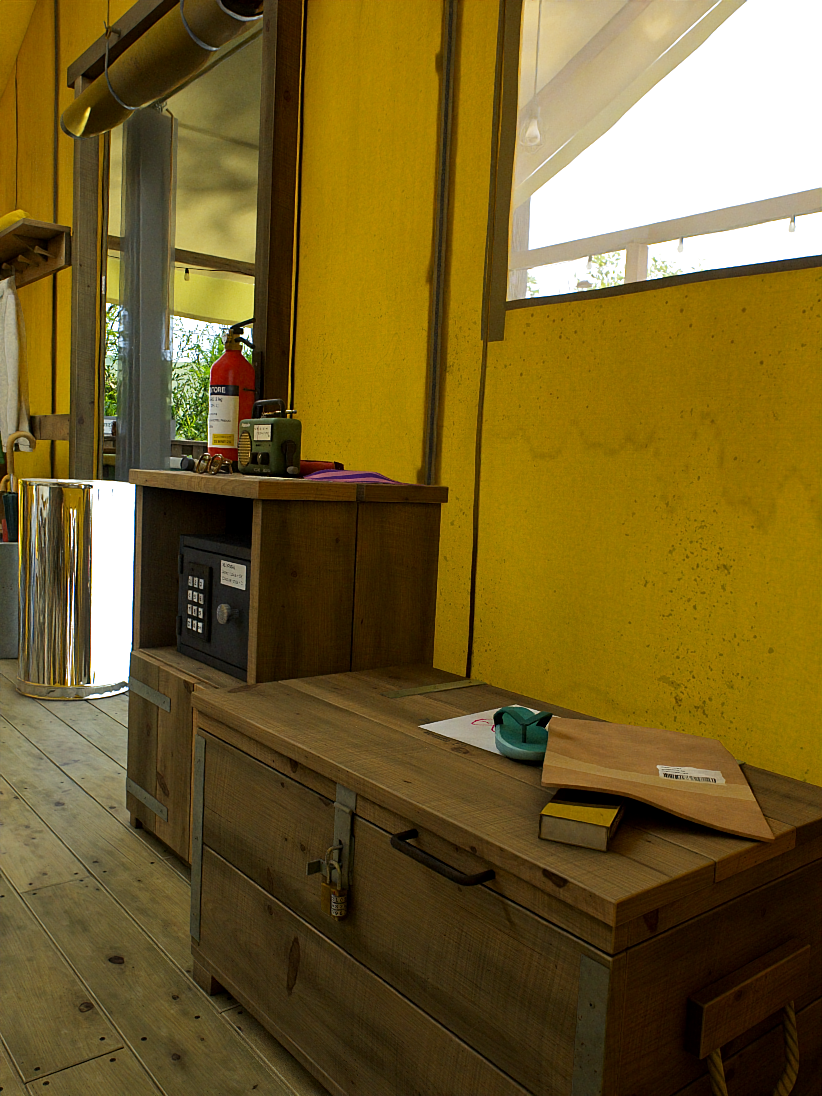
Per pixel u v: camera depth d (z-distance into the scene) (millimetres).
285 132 2227
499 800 1000
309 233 2280
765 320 1320
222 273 6628
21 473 4262
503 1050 895
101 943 1524
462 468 1844
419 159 1935
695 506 1418
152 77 2739
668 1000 853
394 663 1741
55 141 3783
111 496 2995
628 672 1526
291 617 1588
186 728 1723
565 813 900
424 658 1786
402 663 1753
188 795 1721
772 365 1313
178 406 10899
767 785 1094
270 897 1241
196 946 1420
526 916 868
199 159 5399
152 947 1519
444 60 1860
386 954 1040
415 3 1934
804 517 1278
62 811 2071
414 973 1001
